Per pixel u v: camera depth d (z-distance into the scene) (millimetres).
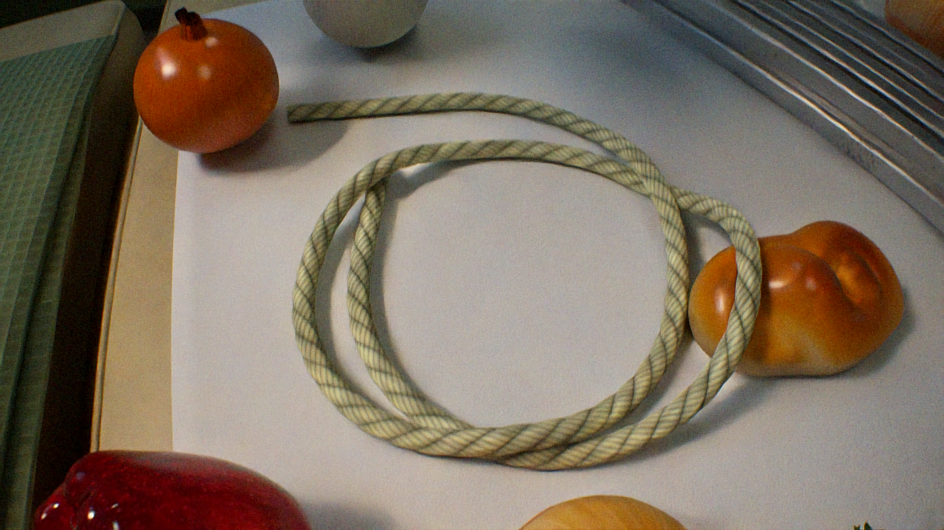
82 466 148
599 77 391
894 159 326
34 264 269
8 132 325
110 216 413
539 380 256
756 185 331
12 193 296
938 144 300
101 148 388
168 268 293
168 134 299
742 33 374
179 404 245
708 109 373
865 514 216
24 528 195
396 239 303
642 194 324
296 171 333
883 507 217
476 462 233
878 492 221
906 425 239
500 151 333
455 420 234
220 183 327
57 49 397
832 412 245
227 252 297
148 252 299
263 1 455
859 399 248
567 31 426
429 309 278
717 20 386
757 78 381
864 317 245
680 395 230
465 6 446
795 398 250
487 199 320
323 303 279
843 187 332
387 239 303
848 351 237
